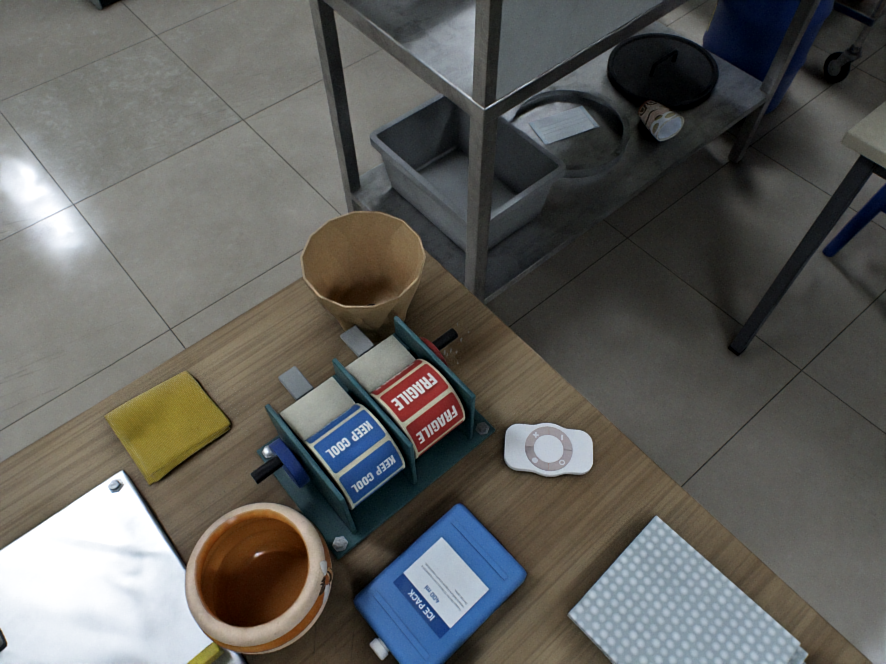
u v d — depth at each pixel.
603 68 2.066
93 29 2.594
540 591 0.748
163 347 1.850
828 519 1.602
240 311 1.913
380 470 0.724
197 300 1.933
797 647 0.700
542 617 0.734
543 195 1.668
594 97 1.979
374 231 0.897
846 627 1.478
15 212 2.106
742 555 0.770
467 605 0.713
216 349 0.913
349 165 1.722
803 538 1.578
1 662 0.703
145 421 0.838
